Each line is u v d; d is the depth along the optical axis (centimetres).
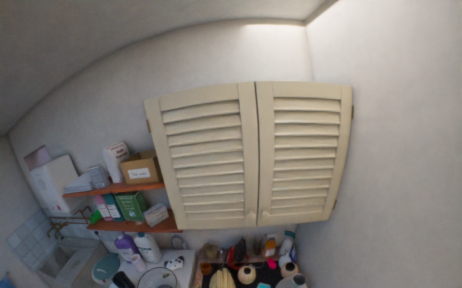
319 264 67.4
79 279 115.0
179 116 50.9
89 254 135.3
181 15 42.4
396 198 23.3
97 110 81.6
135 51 61.6
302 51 49.0
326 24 28.7
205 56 60.3
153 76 68.6
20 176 121.4
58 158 90.1
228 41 54.5
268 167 54.4
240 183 59.9
